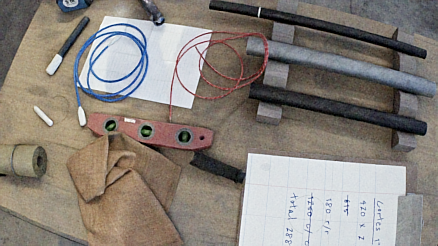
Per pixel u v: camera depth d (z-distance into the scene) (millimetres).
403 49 629
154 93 639
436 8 1686
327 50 663
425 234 541
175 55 664
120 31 681
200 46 669
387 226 547
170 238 552
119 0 716
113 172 574
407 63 613
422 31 1629
